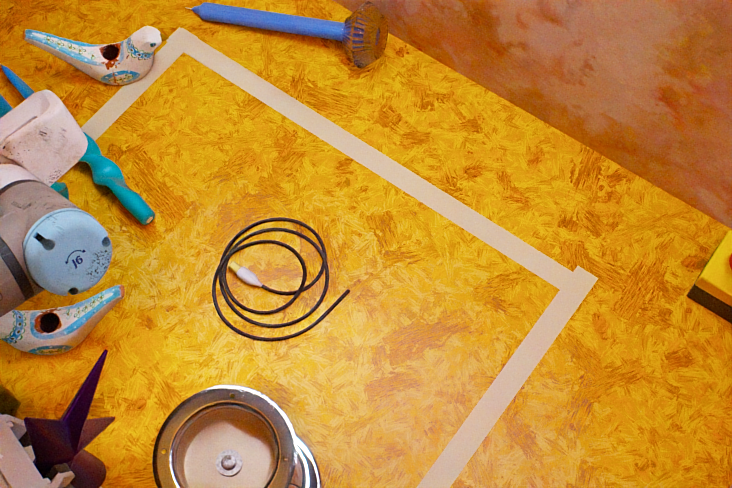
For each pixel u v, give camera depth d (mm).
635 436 1014
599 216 1126
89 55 1180
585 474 998
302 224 1122
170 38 1246
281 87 1210
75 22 1259
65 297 1092
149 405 1036
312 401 1035
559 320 1071
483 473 1000
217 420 903
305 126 1185
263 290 1092
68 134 858
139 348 1064
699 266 1097
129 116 1195
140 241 1121
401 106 1196
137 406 1036
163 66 1227
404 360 1054
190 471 884
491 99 1198
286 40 1242
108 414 1032
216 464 885
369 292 1089
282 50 1235
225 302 1086
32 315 1033
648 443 1011
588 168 1154
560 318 1072
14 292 719
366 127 1183
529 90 1152
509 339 1062
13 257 715
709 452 1006
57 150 856
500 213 1130
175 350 1062
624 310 1075
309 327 1067
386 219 1128
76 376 1051
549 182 1146
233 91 1209
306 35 1214
